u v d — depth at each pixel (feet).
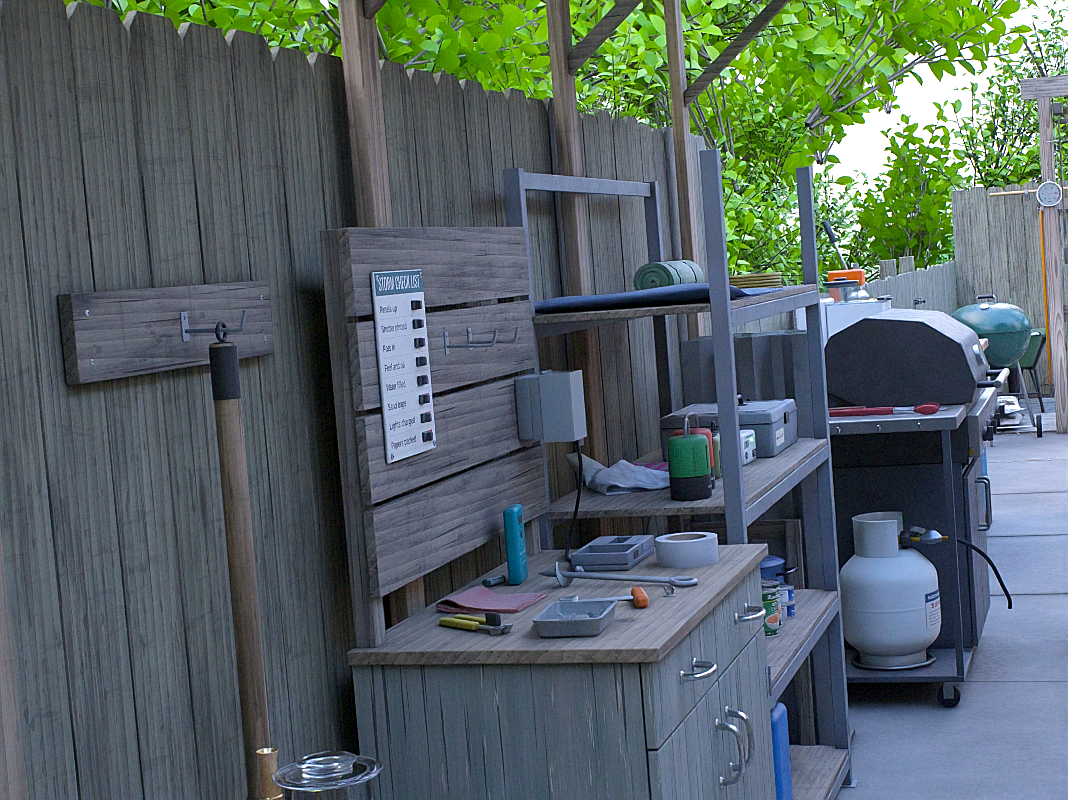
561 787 8.915
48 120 7.164
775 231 53.810
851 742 16.889
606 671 8.788
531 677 8.907
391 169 10.602
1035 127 56.617
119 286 7.617
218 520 8.339
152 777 7.659
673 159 17.645
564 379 11.212
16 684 6.416
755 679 11.119
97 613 7.313
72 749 7.089
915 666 18.099
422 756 9.123
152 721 7.684
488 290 10.954
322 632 9.355
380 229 9.369
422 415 9.694
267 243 8.984
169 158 8.081
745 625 10.914
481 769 9.033
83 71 7.436
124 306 7.502
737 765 10.262
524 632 9.273
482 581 10.702
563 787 8.911
